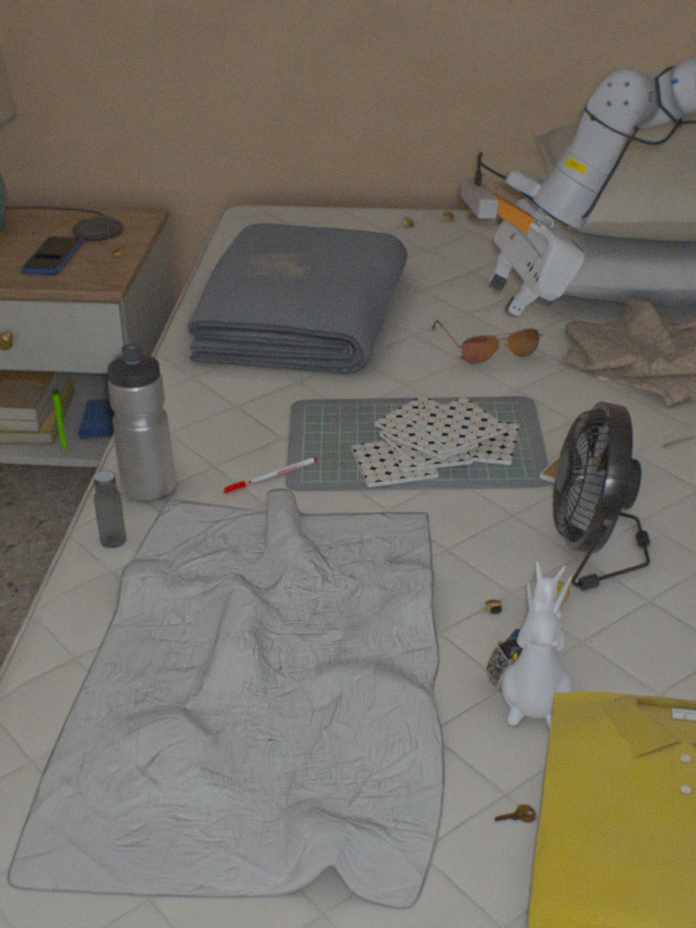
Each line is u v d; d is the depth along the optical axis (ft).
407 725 4.799
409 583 5.431
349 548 5.780
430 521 5.956
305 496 6.134
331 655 5.216
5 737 4.902
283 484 6.217
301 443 6.483
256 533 5.882
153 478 6.046
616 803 4.122
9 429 9.056
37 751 4.841
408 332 7.416
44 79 8.839
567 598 5.498
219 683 5.039
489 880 4.330
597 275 7.394
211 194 9.142
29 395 9.094
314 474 6.261
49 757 4.809
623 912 3.791
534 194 5.994
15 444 9.080
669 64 8.346
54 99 8.905
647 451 6.388
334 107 8.727
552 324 7.462
